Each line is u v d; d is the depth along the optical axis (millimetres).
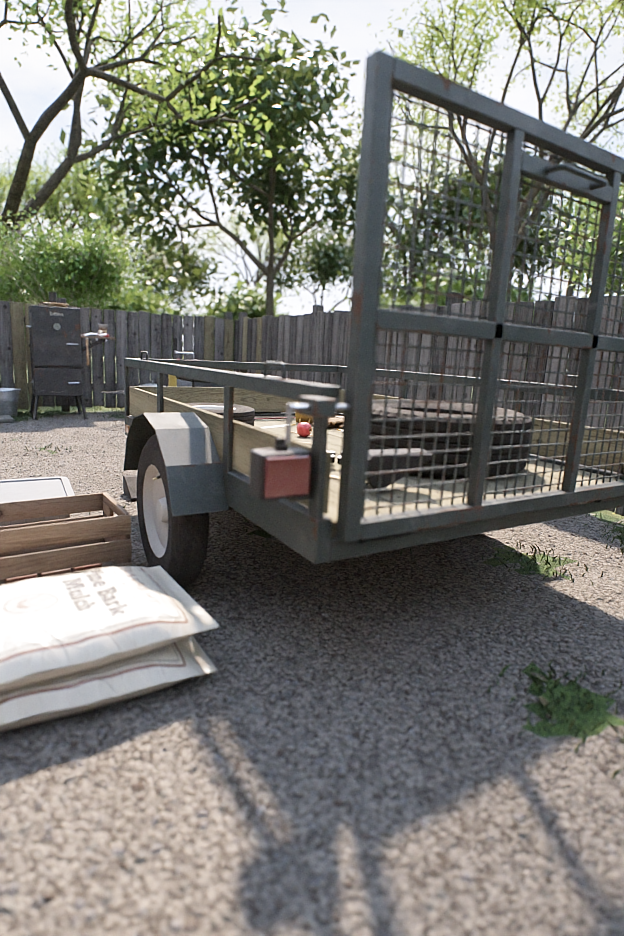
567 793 1023
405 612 1748
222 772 1038
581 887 827
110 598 1284
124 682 1198
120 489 3050
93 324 6233
